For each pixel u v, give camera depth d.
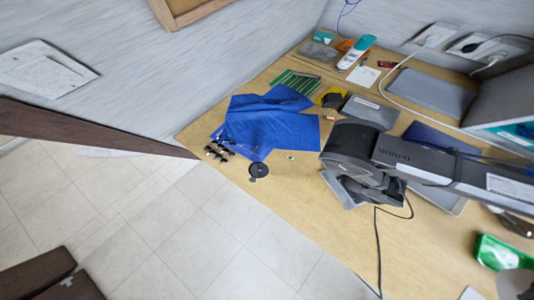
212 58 0.453
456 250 0.405
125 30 0.253
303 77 0.688
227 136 0.557
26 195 1.155
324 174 0.488
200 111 0.639
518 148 0.503
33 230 1.051
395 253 0.405
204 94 0.565
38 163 1.266
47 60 0.203
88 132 0.334
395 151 0.176
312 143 0.547
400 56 0.740
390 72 0.688
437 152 0.170
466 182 0.153
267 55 0.700
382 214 0.445
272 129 0.573
